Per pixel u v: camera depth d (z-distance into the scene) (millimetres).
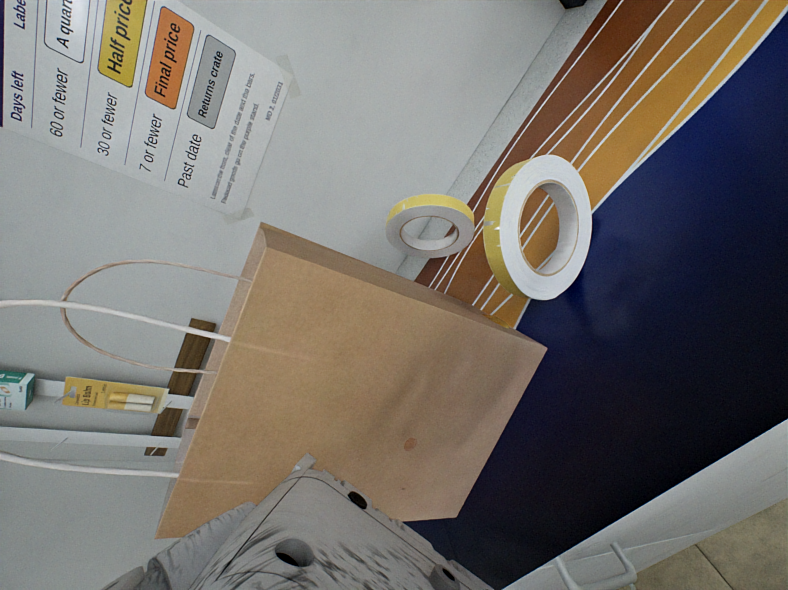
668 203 250
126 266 467
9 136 354
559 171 261
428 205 371
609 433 236
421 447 270
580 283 290
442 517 314
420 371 242
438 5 384
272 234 225
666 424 211
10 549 536
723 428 189
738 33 245
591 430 246
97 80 345
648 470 211
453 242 436
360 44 386
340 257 279
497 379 281
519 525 270
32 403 561
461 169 513
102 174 395
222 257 496
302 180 460
